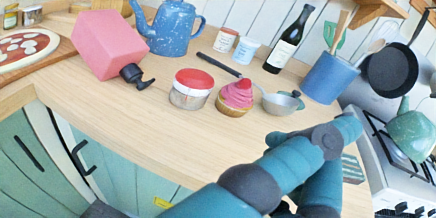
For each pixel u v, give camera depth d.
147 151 0.206
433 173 0.354
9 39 0.229
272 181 0.051
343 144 0.063
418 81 0.510
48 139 0.314
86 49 0.250
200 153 0.231
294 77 0.629
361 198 0.238
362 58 0.389
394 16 0.344
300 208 0.055
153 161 0.203
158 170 0.214
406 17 0.291
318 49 0.602
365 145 0.384
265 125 0.329
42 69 0.243
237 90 0.292
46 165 0.324
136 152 0.204
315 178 0.065
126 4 0.499
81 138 0.292
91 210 0.686
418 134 0.300
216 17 0.640
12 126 0.202
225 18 0.634
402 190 0.246
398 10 0.291
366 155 0.361
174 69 0.393
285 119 0.369
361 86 0.619
